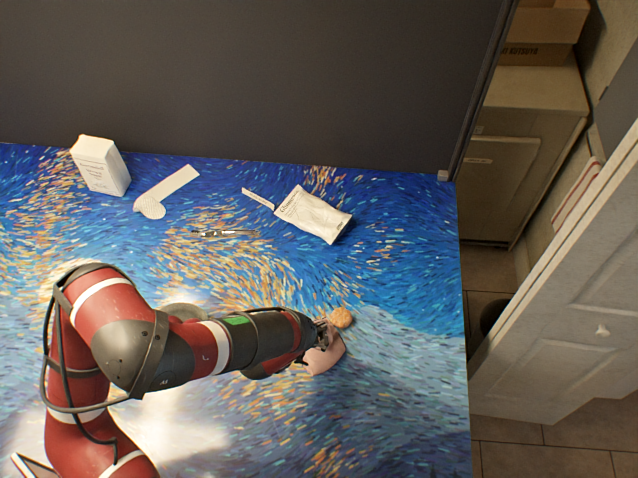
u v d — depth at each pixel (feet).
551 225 7.196
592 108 6.226
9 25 4.884
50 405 2.590
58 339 2.644
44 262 5.437
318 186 5.959
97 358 2.490
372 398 4.709
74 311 2.600
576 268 3.935
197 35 4.786
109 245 5.546
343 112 5.396
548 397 6.254
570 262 3.882
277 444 4.503
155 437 4.532
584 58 6.517
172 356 2.503
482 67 4.748
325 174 6.050
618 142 4.932
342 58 4.848
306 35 4.681
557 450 6.943
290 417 4.621
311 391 4.741
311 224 5.500
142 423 4.593
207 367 2.720
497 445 6.975
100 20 4.748
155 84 5.316
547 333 4.877
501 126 6.335
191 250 5.515
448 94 5.080
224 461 4.431
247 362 2.999
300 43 4.755
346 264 5.429
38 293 5.251
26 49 5.098
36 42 5.018
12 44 5.064
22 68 5.303
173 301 5.206
